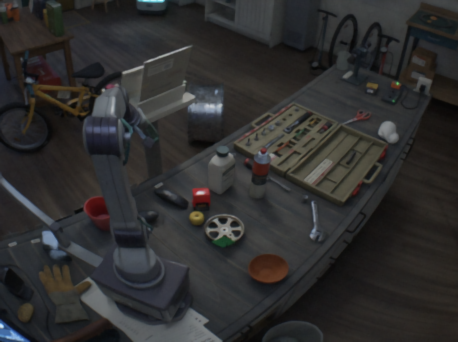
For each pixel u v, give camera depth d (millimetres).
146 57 4001
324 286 1372
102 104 558
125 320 567
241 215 1064
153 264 574
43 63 2980
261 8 4401
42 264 686
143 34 4593
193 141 2693
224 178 1137
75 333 389
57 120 2688
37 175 2010
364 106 1746
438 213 1787
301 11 4214
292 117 1611
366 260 1525
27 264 659
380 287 1283
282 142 1434
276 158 1332
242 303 691
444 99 2896
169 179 1214
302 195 1162
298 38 4315
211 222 1017
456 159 2321
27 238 770
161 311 520
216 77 3700
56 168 2137
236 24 4728
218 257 873
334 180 1213
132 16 5162
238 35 4769
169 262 656
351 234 1387
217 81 3626
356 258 1555
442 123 2858
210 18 5151
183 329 573
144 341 498
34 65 2917
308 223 1023
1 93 2871
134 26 4819
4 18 2732
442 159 2359
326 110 1718
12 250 688
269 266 831
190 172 1265
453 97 2915
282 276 771
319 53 3989
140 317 565
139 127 817
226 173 1139
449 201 1872
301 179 1203
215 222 1002
